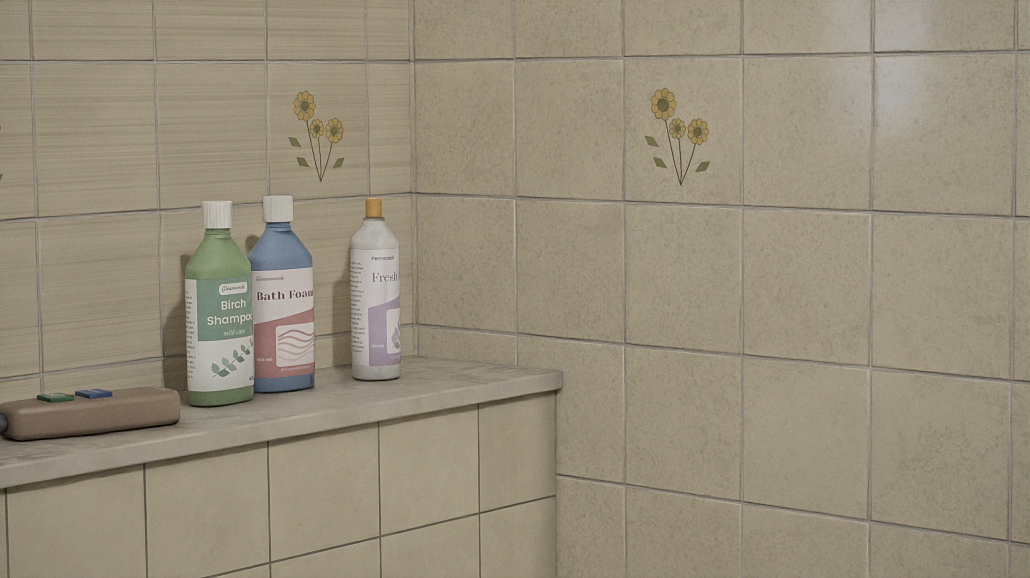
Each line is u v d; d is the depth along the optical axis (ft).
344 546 7.054
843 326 7.010
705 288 7.360
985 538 6.737
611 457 7.690
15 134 6.857
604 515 7.732
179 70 7.348
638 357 7.573
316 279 7.889
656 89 7.430
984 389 6.691
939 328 6.777
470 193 8.033
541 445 7.782
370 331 7.536
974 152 6.649
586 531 7.793
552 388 7.750
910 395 6.865
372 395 7.227
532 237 7.851
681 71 7.354
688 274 7.402
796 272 7.113
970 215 6.682
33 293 6.944
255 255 7.253
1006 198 6.590
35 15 6.889
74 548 6.224
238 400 7.061
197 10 7.392
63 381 7.053
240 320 7.048
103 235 7.143
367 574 7.142
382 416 7.097
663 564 7.573
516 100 7.849
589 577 7.801
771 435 7.229
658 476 7.557
